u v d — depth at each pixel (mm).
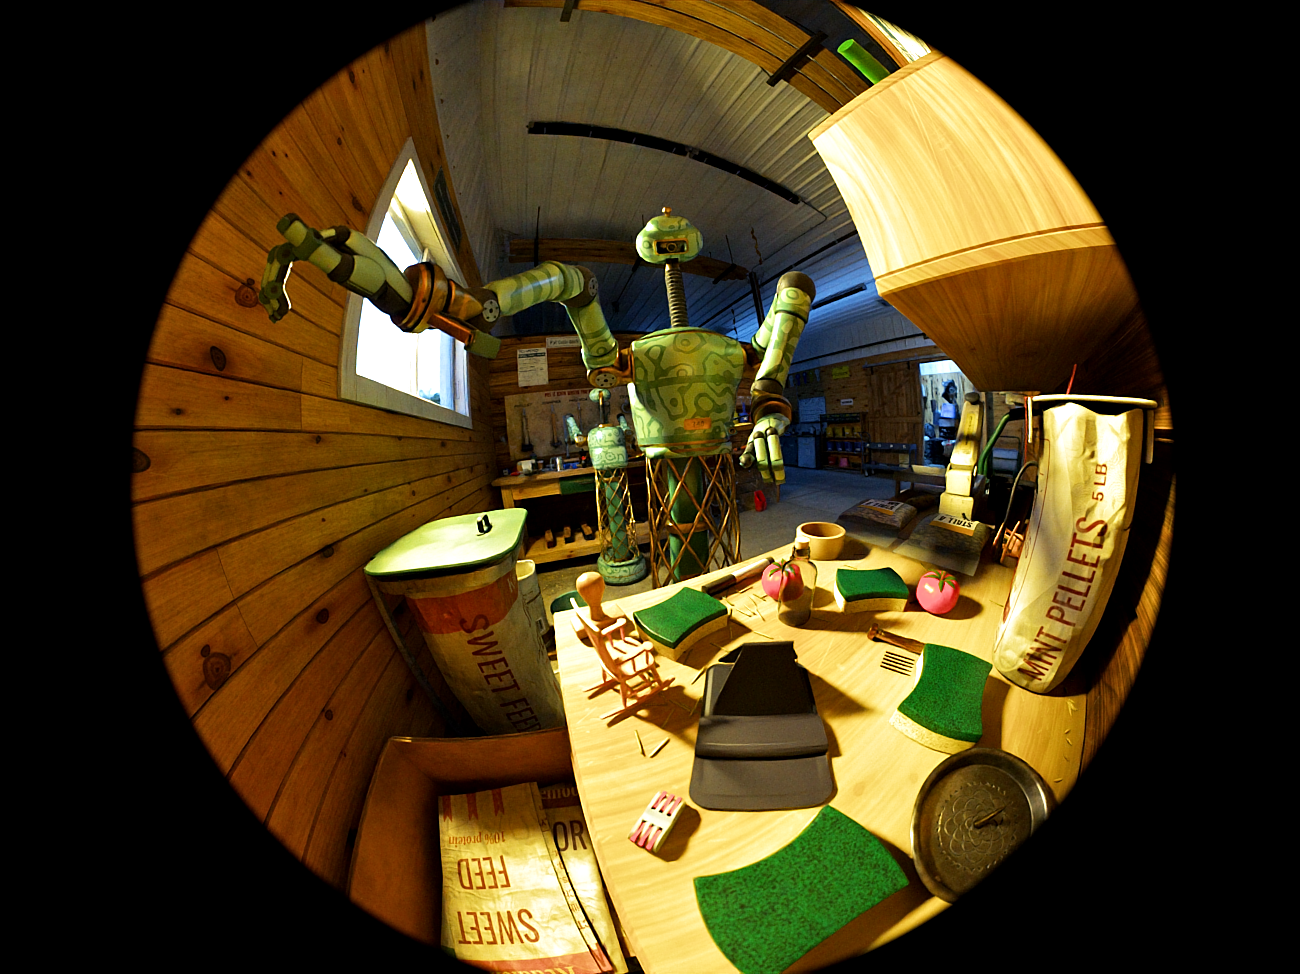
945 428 5041
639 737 150
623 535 2002
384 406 594
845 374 5461
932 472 604
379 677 357
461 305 178
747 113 759
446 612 464
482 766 324
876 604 236
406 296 127
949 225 67
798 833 56
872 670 162
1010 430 2505
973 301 102
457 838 153
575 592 1486
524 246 1851
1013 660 69
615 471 1882
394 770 201
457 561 437
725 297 4222
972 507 332
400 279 114
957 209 54
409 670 487
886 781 66
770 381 411
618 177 1515
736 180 1542
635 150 1207
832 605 271
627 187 1661
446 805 219
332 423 372
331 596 303
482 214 1366
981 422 386
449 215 808
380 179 238
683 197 1835
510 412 2417
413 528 754
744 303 4428
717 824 76
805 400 6831
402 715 362
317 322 262
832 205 1615
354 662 301
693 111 799
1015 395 148
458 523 718
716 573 402
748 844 59
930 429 5554
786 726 133
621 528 1940
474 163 839
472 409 1712
